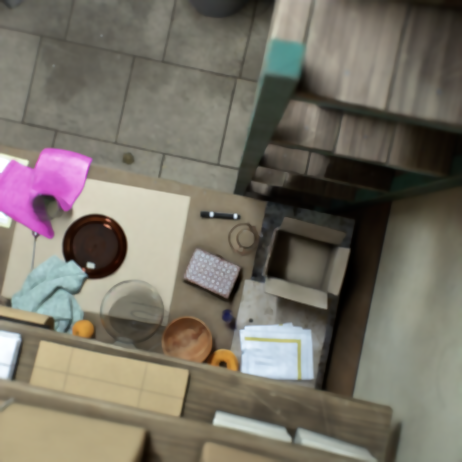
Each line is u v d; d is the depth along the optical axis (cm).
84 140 281.6
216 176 279.5
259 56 281.7
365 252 177.5
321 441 108.8
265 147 116.4
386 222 161.6
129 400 114.0
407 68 72.9
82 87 282.7
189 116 281.1
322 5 73.4
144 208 193.1
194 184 279.6
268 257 172.0
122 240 192.1
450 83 72.7
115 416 79.6
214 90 281.4
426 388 110.9
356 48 73.1
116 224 192.3
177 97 281.6
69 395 80.5
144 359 115.5
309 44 73.3
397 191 140.3
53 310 186.7
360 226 191.3
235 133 280.3
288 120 109.1
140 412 79.8
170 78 282.1
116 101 282.1
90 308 192.0
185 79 281.9
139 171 280.4
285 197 226.4
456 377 99.4
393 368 131.2
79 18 284.3
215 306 191.3
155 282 192.0
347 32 73.2
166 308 191.5
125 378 114.2
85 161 194.1
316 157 146.8
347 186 185.2
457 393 97.9
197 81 281.8
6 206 193.4
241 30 282.5
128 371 114.2
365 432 114.1
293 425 114.4
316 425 114.3
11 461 62.0
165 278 192.0
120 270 192.4
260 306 190.8
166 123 281.2
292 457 78.9
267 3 282.8
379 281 156.2
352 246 196.6
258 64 281.6
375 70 73.0
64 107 282.5
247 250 191.9
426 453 105.2
